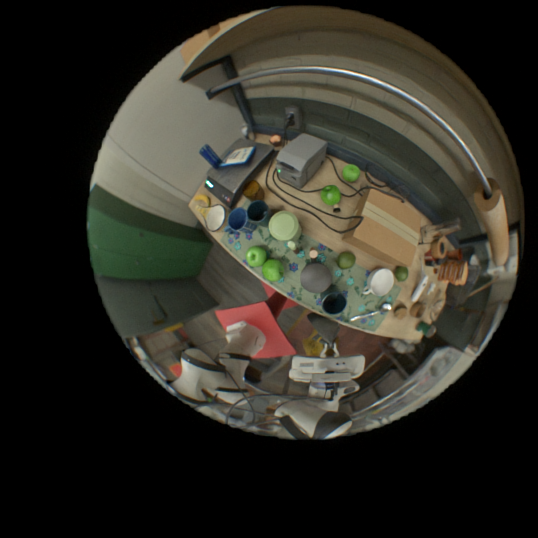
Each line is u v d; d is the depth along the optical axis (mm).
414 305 328
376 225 320
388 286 339
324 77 209
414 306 323
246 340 288
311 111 388
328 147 505
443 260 339
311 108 371
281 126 555
